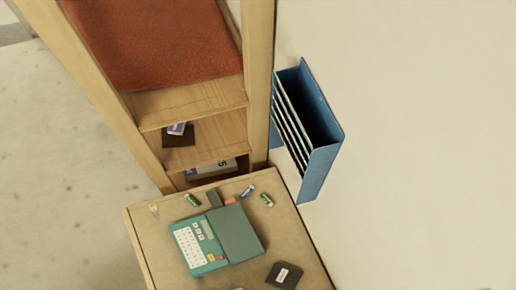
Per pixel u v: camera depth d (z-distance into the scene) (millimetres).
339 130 799
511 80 368
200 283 1445
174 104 1198
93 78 914
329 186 1031
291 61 930
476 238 515
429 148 536
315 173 964
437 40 440
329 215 1141
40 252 2264
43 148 2442
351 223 979
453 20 406
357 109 698
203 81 1220
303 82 890
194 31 1251
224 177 1901
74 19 1217
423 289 731
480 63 395
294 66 872
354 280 1160
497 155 422
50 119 2497
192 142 1555
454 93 447
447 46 429
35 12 710
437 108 486
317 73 807
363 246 961
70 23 759
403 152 606
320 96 825
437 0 416
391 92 571
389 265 847
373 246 894
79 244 2276
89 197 2355
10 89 2557
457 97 445
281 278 1433
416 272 731
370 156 723
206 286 1442
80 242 2280
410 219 671
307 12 737
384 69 565
